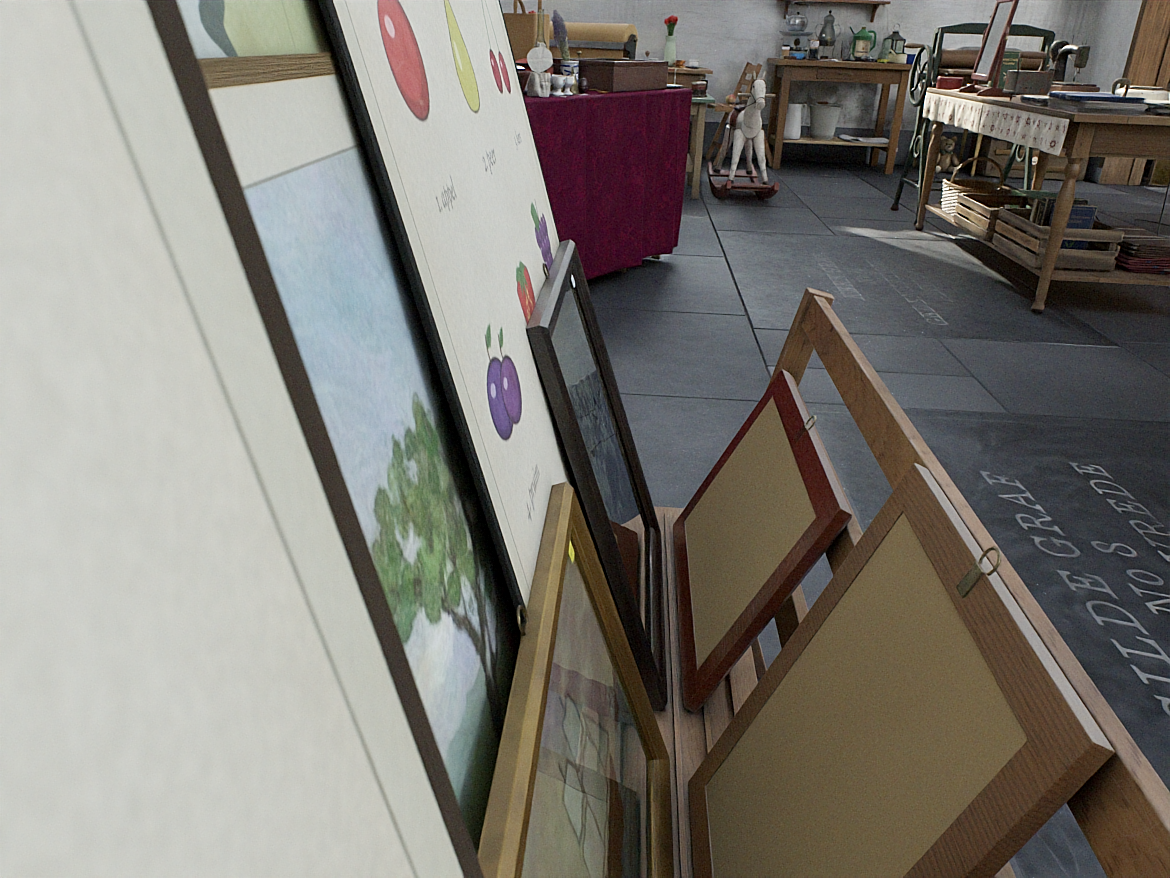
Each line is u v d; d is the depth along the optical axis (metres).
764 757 0.717
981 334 3.232
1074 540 1.885
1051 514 1.988
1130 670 1.492
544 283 0.913
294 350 0.158
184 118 0.133
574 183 3.207
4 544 0.081
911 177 7.103
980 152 7.340
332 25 0.441
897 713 0.572
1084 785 0.438
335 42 0.444
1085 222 3.575
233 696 0.116
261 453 0.138
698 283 3.768
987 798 0.464
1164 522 1.972
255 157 0.348
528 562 0.620
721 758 0.790
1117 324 3.418
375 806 0.157
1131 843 0.399
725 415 2.448
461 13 0.765
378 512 0.414
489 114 0.802
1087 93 3.425
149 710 0.098
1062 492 2.089
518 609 0.562
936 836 0.489
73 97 0.106
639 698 0.815
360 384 0.417
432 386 0.530
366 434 0.415
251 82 0.354
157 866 0.094
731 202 5.695
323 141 0.421
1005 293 3.792
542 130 2.963
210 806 0.106
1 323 0.086
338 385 0.392
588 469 0.824
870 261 4.267
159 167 0.123
